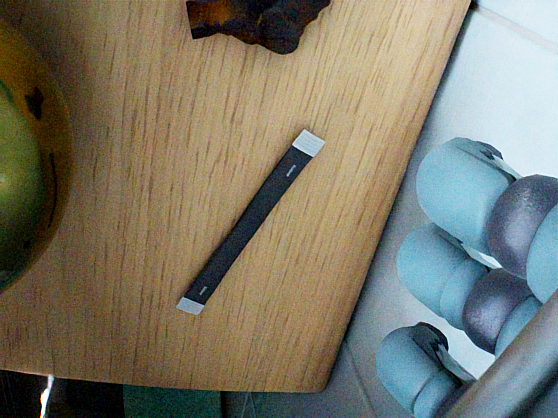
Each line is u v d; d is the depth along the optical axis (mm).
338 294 280
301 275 266
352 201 262
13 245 124
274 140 234
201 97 213
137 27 192
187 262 237
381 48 239
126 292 228
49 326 216
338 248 269
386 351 91
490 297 80
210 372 265
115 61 192
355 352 291
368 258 280
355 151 253
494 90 229
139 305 233
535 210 67
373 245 278
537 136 200
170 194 222
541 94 202
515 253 67
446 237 91
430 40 248
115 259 220
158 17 194
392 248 277
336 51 231
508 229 67
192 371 260
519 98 213
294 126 236
